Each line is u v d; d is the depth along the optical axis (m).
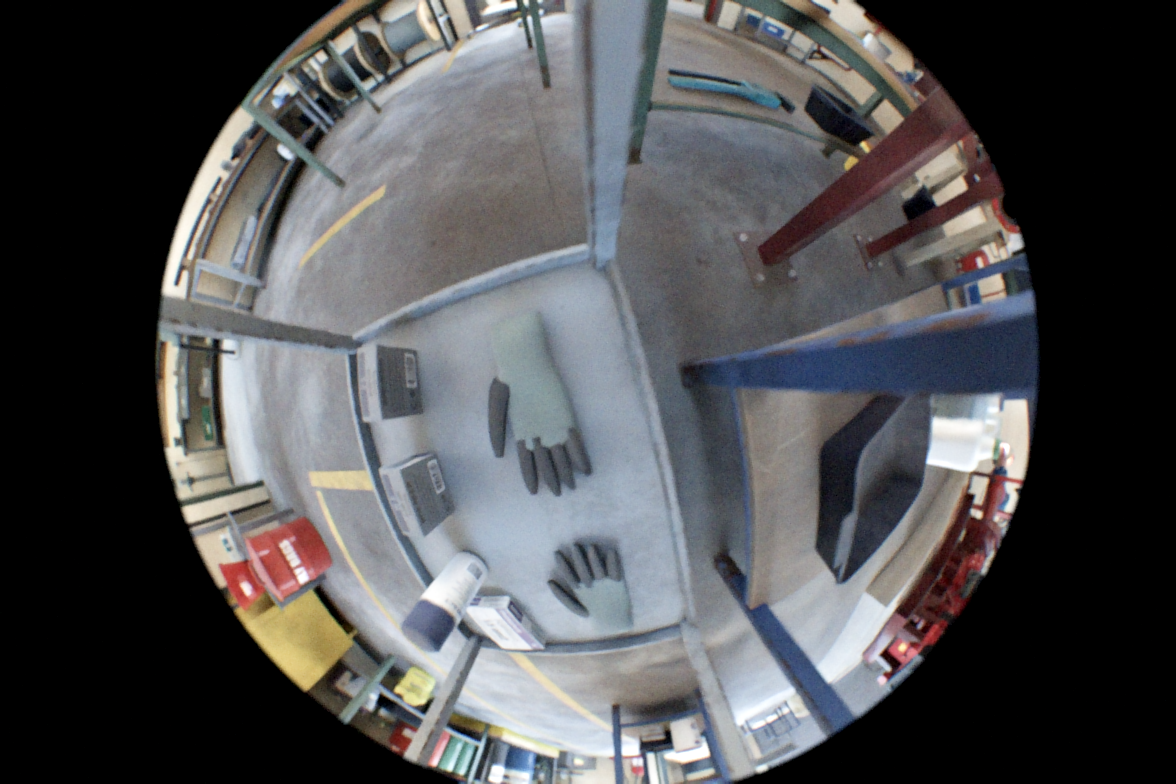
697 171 0.515
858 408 0.277
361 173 0.535
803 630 0.402
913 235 0.267
